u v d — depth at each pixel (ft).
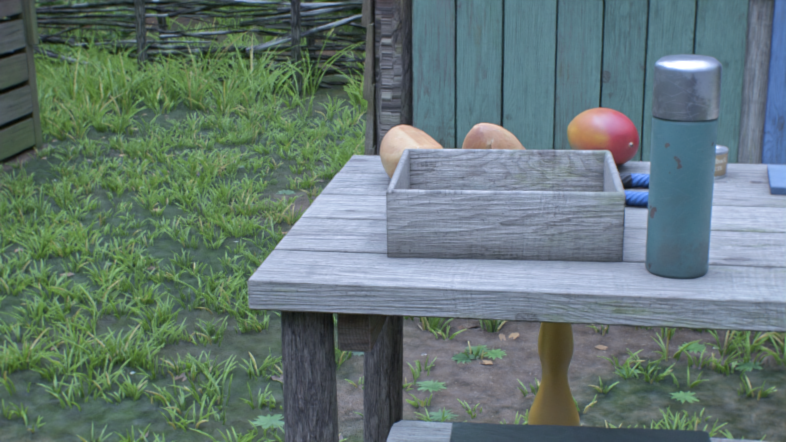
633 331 10.752
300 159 17.415
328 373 4.934
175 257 13.051
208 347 10.494
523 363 10.057
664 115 4.531
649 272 4.759
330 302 4.707
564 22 10.824
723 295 4.487
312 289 4.704
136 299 11.530
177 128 19.992
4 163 17.266
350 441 8.695
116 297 11.808
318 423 4.954
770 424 8.880
